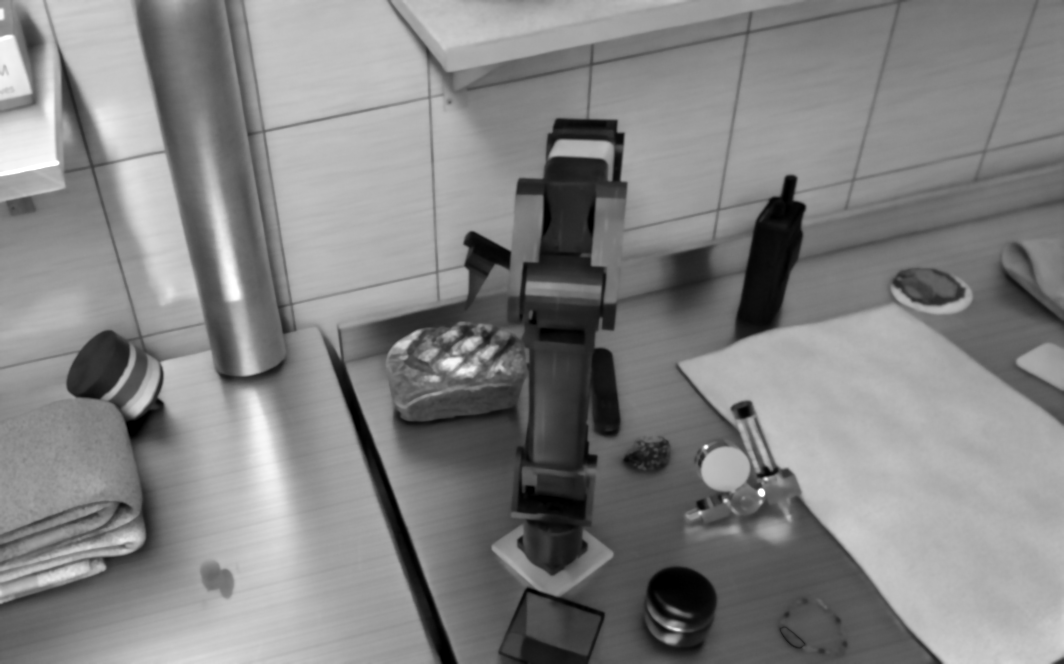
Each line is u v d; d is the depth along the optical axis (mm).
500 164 1244
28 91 907
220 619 936
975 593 972
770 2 889
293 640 908
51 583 976
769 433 1163
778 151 1321
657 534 1076
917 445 1125
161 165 1149
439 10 924
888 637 951
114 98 1090
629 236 1356
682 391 1240
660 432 1191
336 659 888
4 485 971
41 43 1033
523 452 1038
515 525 1108
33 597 982
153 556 1004
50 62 990
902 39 1255
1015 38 1290
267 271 1160
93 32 1042
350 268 1292
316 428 1120
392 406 1281
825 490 1089
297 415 1141
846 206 1405
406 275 1318
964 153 1391
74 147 1114
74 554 979
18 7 1011
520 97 1193
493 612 1024
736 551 1047
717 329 1323
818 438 1150
